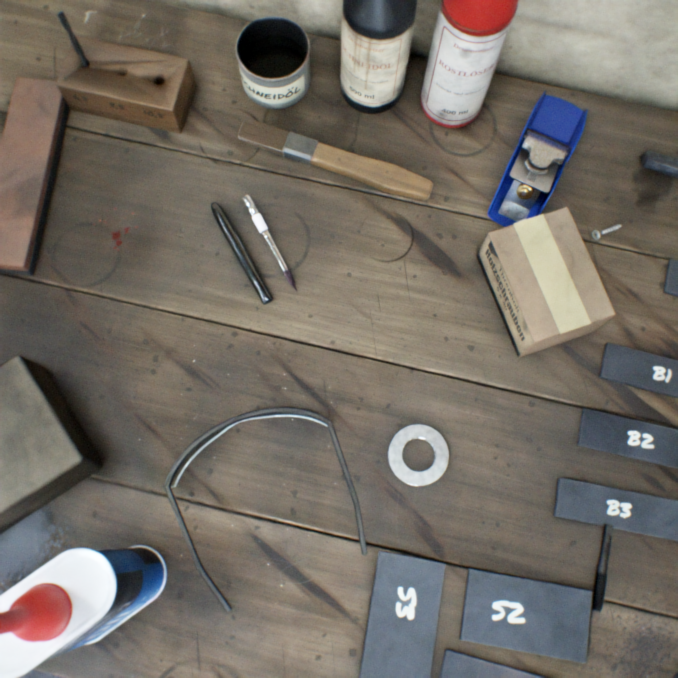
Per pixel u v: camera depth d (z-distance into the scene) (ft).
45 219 2.454
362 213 2.485
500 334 2.388
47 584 1.663
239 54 2.478
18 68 2.602
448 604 2.179
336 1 2.520
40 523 2.218
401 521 2.237
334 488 2.258
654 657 2.152
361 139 2.555
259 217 2.443
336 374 2.347
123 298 2.398
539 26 2.412
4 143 2.437
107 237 2.449
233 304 2.398
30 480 2.041
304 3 2.566
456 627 2.164
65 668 2.119
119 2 2.676
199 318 2.394
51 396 2.178
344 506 2.246
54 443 2.067
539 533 2.235
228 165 2.521
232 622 2.157
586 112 2.530
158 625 2.152
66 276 2.413
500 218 2.483
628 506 2.237
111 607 1.700
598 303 2.211
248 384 2.334
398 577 2.171
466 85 2.325
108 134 2.548
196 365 2.347
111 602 1.655
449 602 2.181
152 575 2.036
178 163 2.520
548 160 2.398
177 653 2.134
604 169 2.541
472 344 2.378
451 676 2.106
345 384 2.339
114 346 2.358
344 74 2.447
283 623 2.159
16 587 1.658
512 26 2.440
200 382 2.333
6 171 2.412
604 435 2.292
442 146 2.553
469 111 2.484
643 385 2.333
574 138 2.501
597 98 2.610
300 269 2.432
